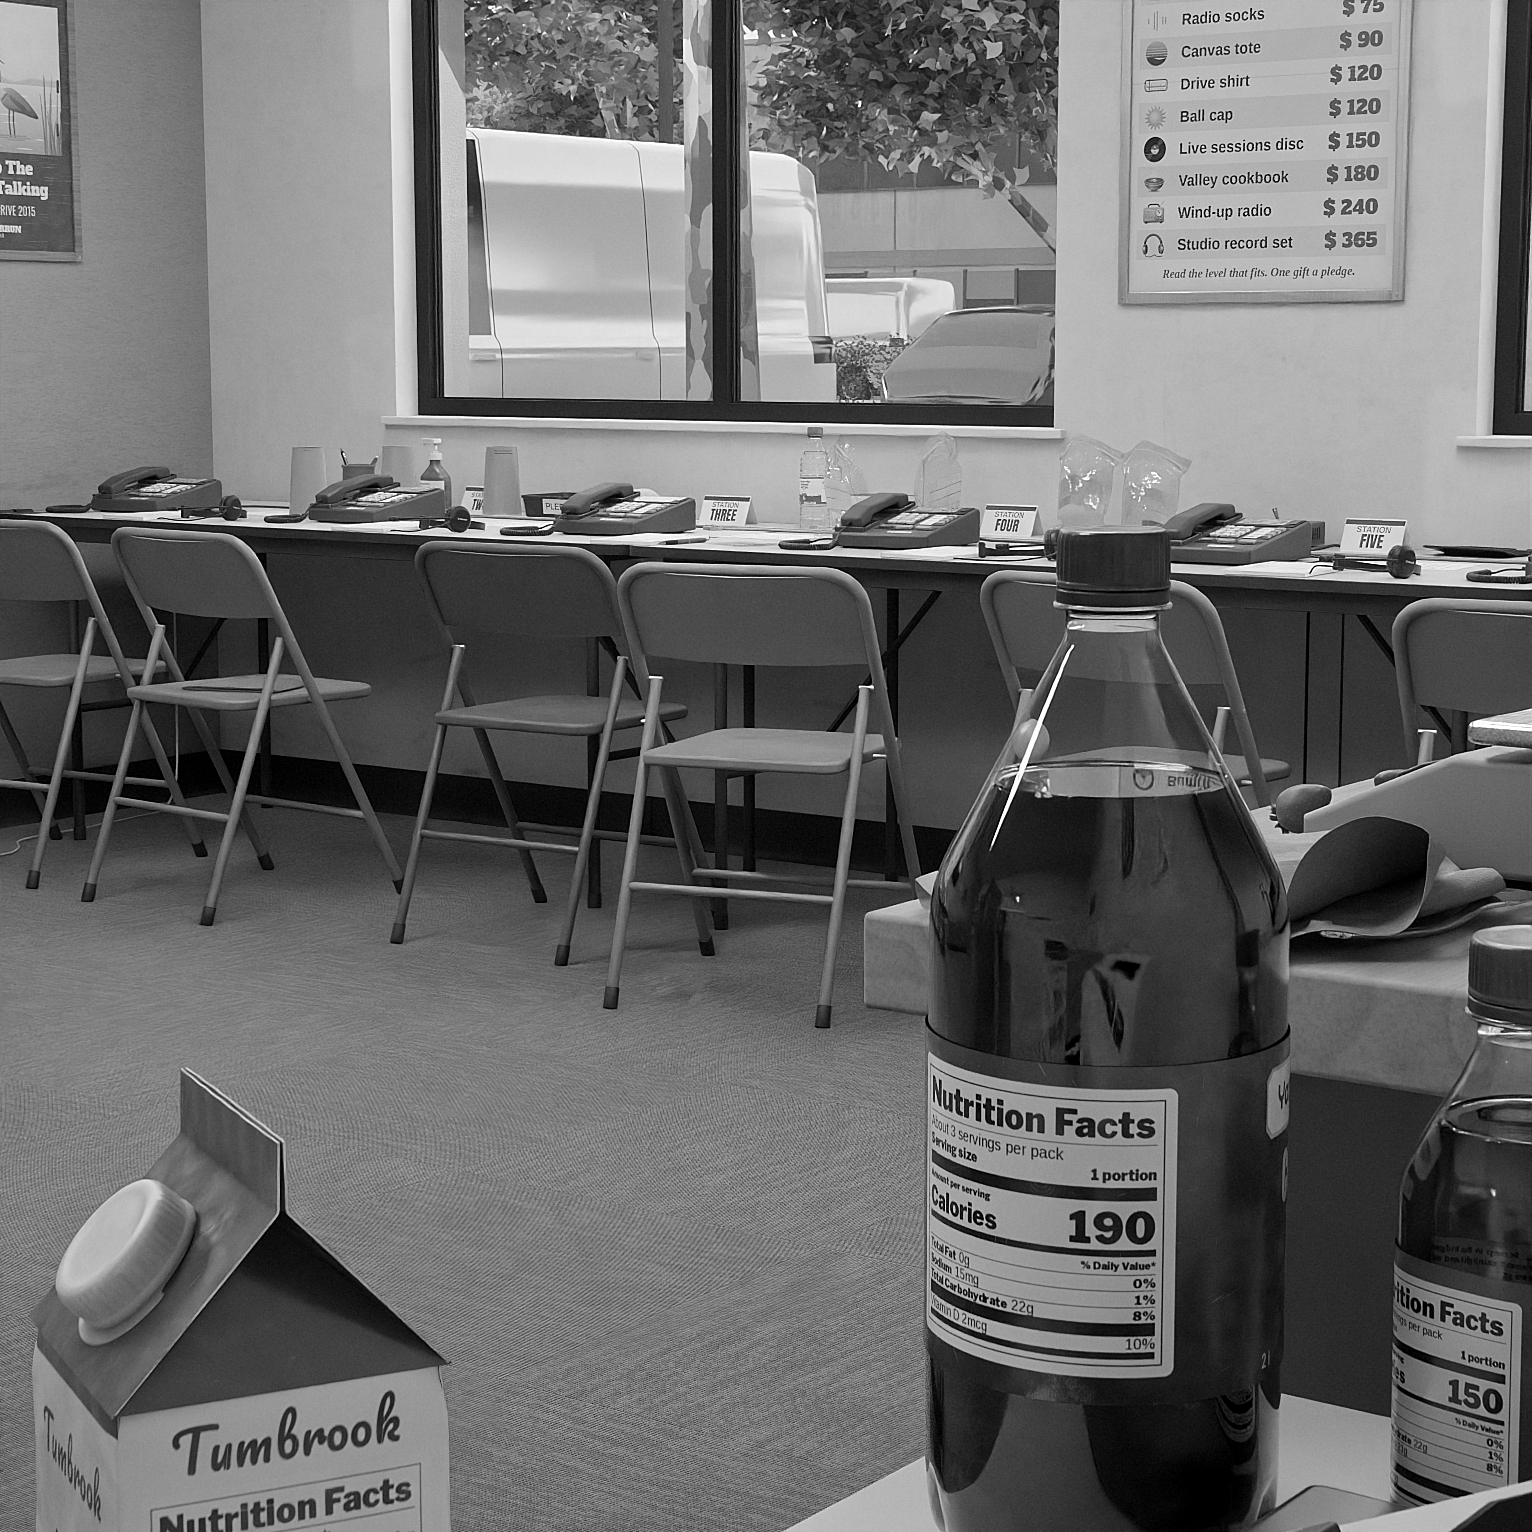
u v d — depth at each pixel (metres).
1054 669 5.047
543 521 6.630
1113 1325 0.880
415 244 7.243
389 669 7.341
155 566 6.148
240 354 7.520
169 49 7.399
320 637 7.466
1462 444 5.648
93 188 7.243
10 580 6.498
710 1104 4.568
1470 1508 0.629
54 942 5.803
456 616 5.832
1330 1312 1.213
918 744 6.462
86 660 6.448
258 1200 0.610
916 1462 1.021
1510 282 5.663
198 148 7.498
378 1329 0.618
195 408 7.556
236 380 7.538
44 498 7.196
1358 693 5.851
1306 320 5.831
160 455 7.476
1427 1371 0.881
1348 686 5.862
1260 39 5.817
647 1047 4.936
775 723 6.678
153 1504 0.597
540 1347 3.470
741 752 5.241
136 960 5.634
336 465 7.371
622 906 5.247
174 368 7.491
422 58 7.166
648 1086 4.679
